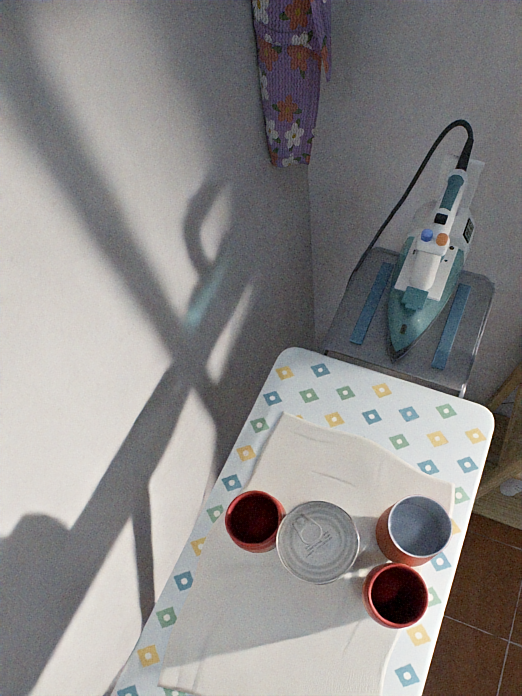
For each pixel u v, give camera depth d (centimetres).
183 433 75.1
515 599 131.3
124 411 56.4
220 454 96.4
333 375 57.6
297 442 54.1
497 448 138.6
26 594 50.5
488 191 77.7
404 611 44.2
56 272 39.2
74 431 48.6
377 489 51.6
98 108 37.5
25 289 36.8
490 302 62.5
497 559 135.7
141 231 47.8
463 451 53.3
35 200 34.9
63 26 32.4
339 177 86.3
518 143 68.9
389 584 47.0
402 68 65.5
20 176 33.1
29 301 37.6
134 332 52.7
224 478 52.7
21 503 44.8
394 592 46.7
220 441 93.6
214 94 51.6
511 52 59.1
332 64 68.5
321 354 59.3
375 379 57.3
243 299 79.5
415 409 55.5
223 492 52.1
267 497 42.9
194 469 85.3
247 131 61.3
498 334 110.5
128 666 45.5
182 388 69.1
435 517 46.2
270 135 64.0
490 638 127.5
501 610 130.3
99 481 56.5
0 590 46.2
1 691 52.3
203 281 63.9
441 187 57.0
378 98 70.5
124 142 41.4
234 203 64.7
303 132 64.2
